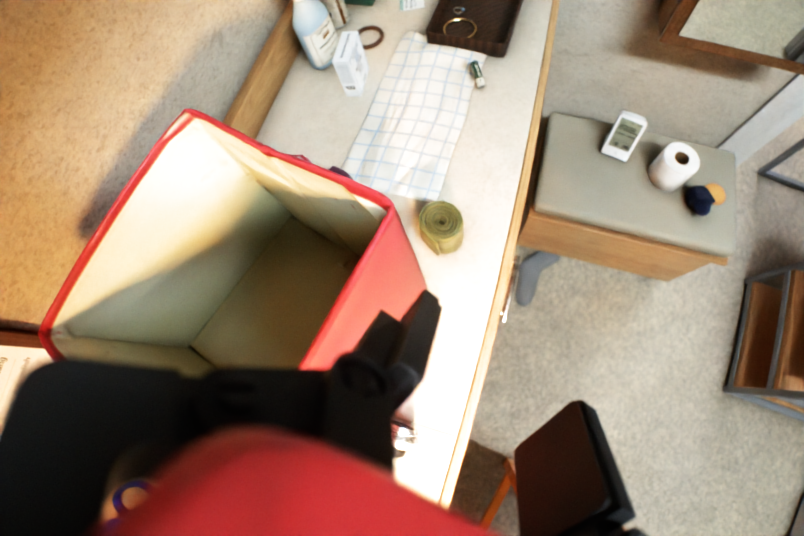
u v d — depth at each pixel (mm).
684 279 1301
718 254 903
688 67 850
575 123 1054
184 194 383
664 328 1266
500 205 553
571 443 92
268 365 486
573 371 1281
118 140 427
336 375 58
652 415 1190
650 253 1070
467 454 1258
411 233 562
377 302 333
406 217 571
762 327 1145
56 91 338
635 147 1004
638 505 1113
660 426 1175
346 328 287
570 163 1021
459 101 614
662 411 1187
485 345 500
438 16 665
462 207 561
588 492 76
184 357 456
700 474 1104
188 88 513
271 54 634
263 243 557
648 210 947
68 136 364
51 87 331
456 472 458
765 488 1048
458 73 633
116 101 409
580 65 979
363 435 51
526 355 1325
